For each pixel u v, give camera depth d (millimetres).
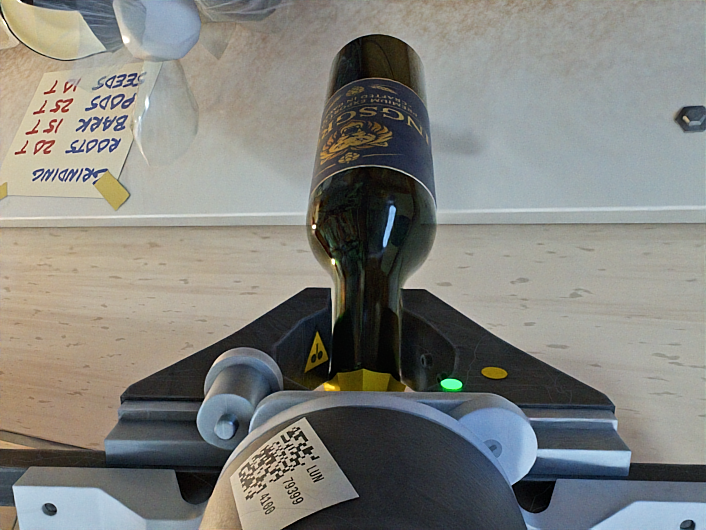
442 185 334
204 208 400
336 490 73
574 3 347
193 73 462
